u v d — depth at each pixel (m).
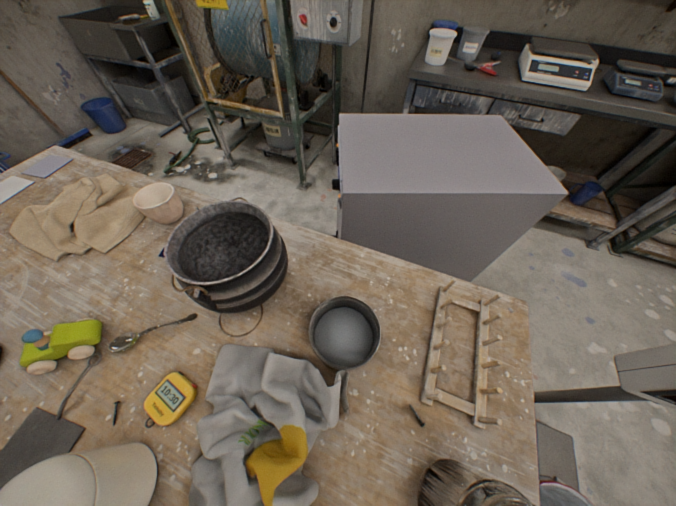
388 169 0.655
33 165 0.699
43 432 0.332
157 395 0.349
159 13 1.957
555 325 1.279
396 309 0.450
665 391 0.434
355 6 0.973
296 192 1.888
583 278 1.453
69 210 0.532
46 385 0.369
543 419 1.032
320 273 0.495
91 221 0.527
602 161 1.668
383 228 0.720
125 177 0.673
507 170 0.660
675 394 0.427
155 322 0.431
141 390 0.368
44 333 0.387
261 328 0.427
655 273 1.478
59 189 0.642
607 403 1.067
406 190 0.605
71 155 0.737
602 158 1.655
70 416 0.346
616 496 0.885
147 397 0.350
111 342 0.409
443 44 1.160
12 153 2.000
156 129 2.445
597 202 1.571
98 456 0.253
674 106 1.001
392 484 0.309
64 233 0.509
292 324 0.432
